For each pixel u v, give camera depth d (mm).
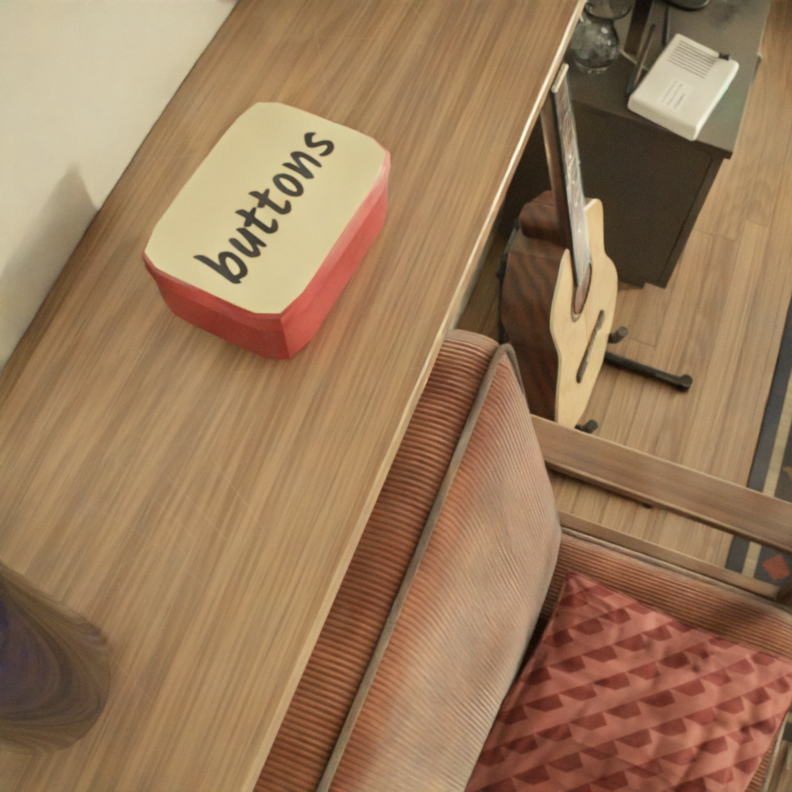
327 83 528
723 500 1241
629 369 1930
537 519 1167
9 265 433
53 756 383
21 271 445
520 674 1249
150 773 381
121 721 389
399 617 857
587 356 1646
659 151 1597
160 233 434
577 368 1634
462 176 501
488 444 947
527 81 529
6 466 436
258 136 456
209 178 446
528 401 1601
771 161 2165
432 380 945
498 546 1047
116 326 466
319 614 409
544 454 1269
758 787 1240
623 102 1569
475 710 1123
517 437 1019
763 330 1980
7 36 368
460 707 1068
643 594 1345
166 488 432
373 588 854
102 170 484
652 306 2003
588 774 1156
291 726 811
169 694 394
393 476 901
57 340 463
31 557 418
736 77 1597
